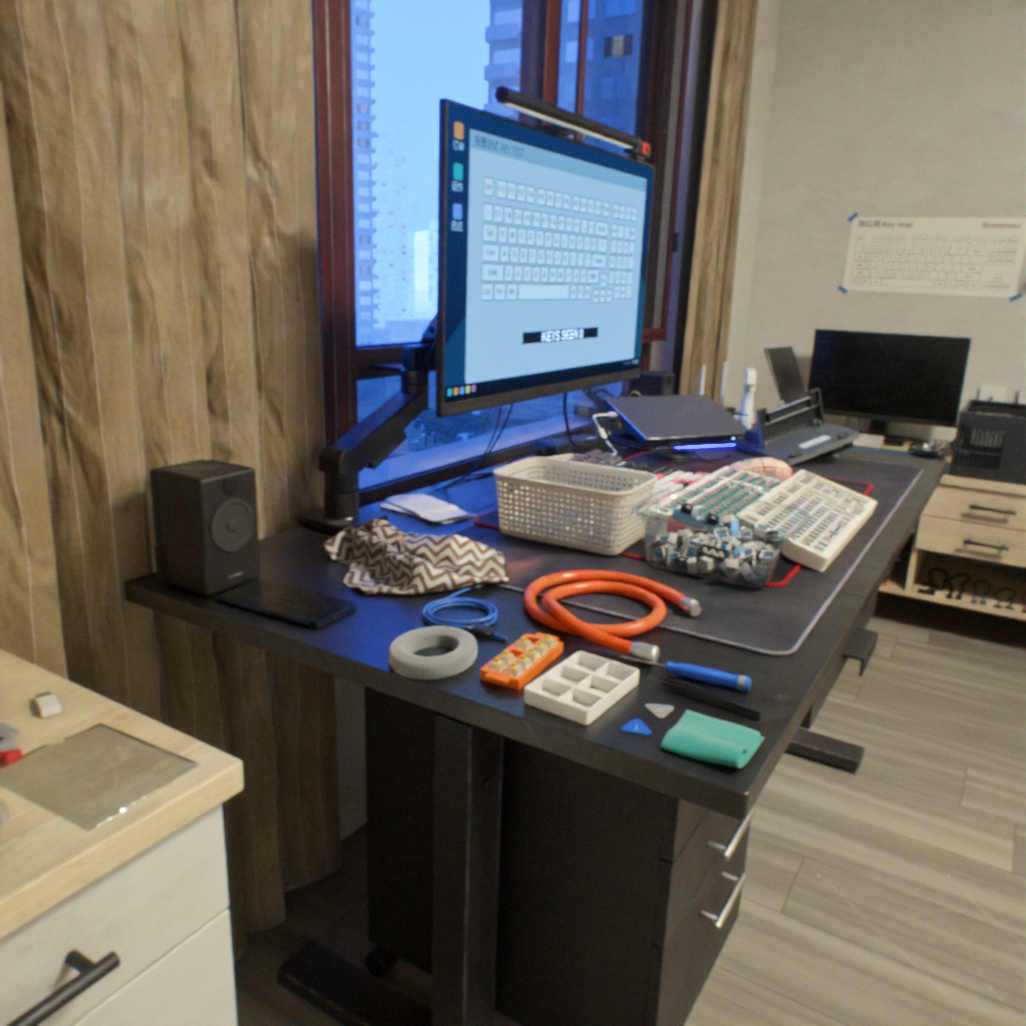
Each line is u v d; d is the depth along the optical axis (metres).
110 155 0.966
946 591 2.850
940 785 1.990
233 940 1.358
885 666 2.606
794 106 3.265
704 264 2.743
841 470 1.836
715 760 0.699
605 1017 1.150
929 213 3.103
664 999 1.119
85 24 0.923
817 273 3.349
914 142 3.080
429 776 1.231
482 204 1.213
